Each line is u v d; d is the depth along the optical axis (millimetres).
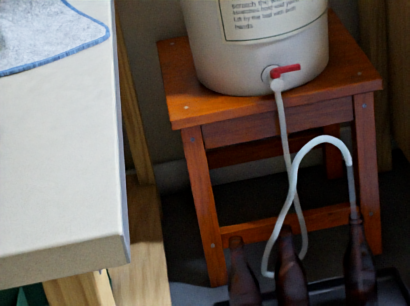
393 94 1830
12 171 638
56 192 601
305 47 1475
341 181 1966
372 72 1511
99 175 612
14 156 659
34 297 1509
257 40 1434
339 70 1539
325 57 1543
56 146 662
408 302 1572
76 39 840
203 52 1506
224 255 1795
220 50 1470
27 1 898
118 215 564
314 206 1897
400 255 1702
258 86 1489
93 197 588
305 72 1501
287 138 1924
